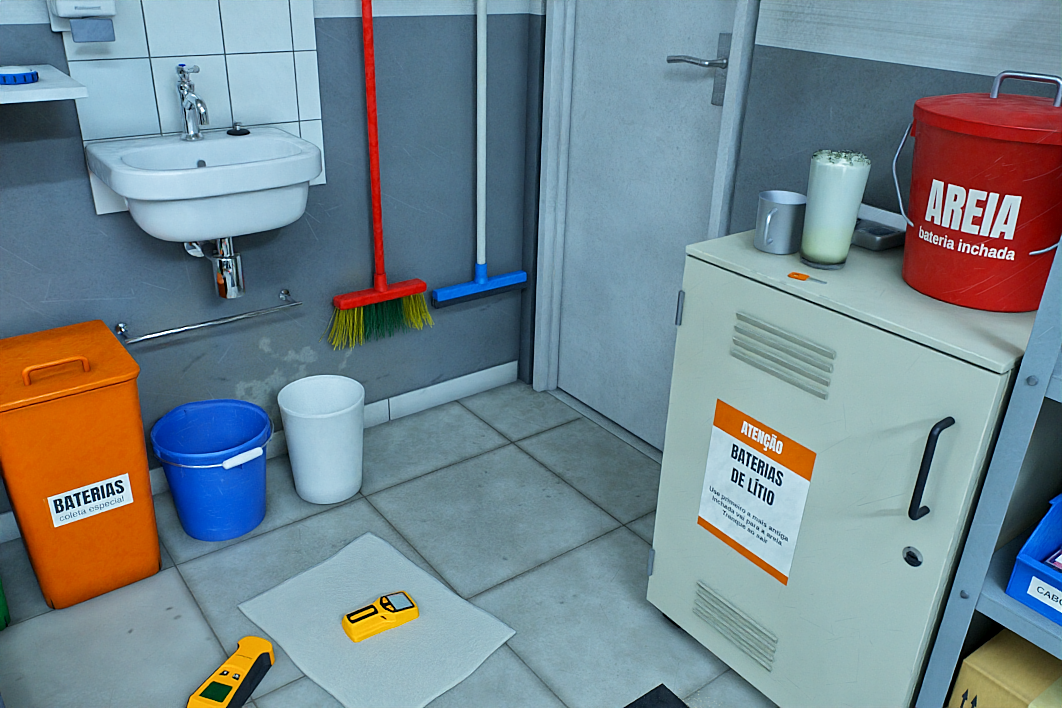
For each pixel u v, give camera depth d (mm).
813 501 1330
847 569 1308
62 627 1684
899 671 1276
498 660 1645
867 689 1333
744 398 1393
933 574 1190
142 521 1759
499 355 2622
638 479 2218
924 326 1138
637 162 2141
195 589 1794
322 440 1982
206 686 1523
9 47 1593
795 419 1319
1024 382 1045
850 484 1266
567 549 1952
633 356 2331
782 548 1405
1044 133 1054
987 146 1096
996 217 1127
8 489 1623
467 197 2338
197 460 1812
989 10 1351
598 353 2450
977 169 1115
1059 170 1079
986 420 1076
